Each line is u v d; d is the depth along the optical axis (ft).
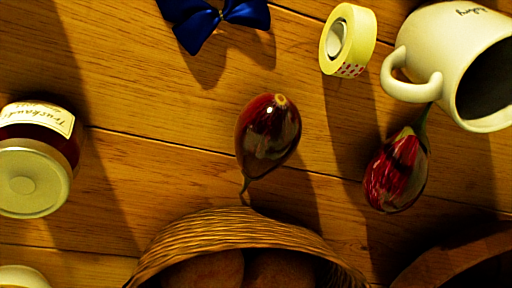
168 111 1.265
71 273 1.516
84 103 1.202
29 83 1.144
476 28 1.043
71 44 1.113
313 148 1.445
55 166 0.994
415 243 1.811
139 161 1.335
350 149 1.479
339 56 1.117
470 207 1.761
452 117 1.092
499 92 1.206
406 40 1.227
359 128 1.440
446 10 1.157
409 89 1.078
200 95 1.259
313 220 1.623
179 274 1.438
